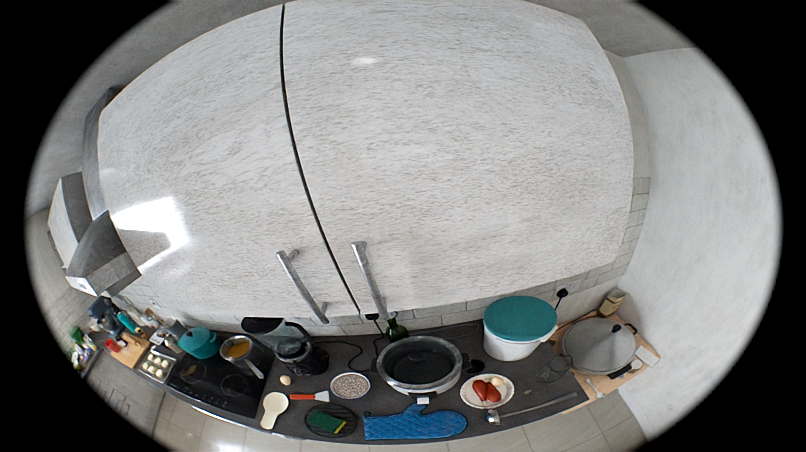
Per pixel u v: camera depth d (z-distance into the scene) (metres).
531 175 0.264
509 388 0.448
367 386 0.519
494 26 0.154
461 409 0.410
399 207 0.272
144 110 0.149
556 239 0.314
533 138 0.241
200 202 0.243
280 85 0.188
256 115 0.203
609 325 0.664
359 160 0.243
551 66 0.186
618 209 0.300
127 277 0.473
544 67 0.189
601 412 0.418
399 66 0.191
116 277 0.209
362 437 0.309
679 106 0.258
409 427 0.343
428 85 0.206
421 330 0.843
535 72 0.194
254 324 0.507
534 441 0.400
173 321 0.718
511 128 0.234
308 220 0.270
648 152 0.561
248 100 0.191
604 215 0.303
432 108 0.220
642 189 0.634
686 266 0.442
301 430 0.312
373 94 0.207
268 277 0.306
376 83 0.201
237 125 0.205
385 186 0.259
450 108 0.221
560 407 0.305
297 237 0.280
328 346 0.777
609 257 0.351
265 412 0.360
